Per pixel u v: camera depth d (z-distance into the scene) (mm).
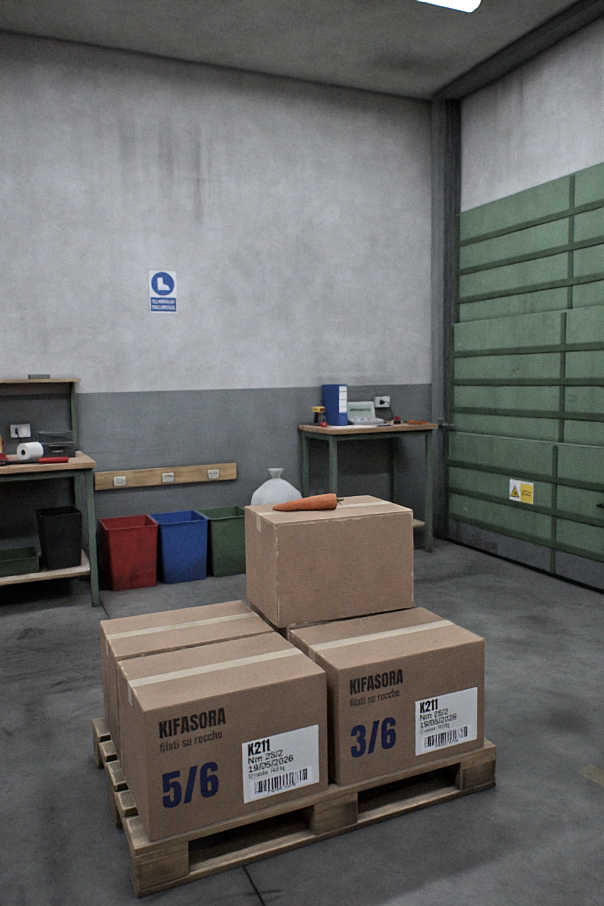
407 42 4762
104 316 4900
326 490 5728
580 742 2648
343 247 5594
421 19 4457
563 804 2272
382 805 2249
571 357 4573
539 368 4841
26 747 2694
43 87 4613
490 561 5210
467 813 2235
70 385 4775
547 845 2077
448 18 4451
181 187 5035
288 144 5331
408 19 4454
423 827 2171
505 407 5182
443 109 5530
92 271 4841
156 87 4903
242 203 5227
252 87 5179
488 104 5304
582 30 4462
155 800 1901
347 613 2551
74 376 4855
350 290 5653
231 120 5137
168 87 4936
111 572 4645
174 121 4973
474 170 5498
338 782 2150
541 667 3326
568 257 4600
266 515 2564
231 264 5235
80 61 4690
